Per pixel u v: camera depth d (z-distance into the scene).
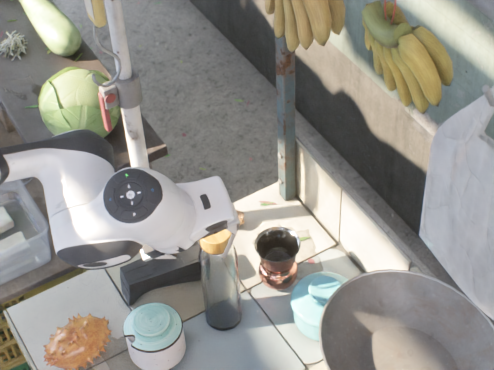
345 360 1.293
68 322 1.683
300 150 1.768
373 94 2.717
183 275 1.692
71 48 2.065
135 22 3.615
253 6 3.192
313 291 1.594
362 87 2.758
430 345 1.327
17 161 1.167
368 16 1.115
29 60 2.103
